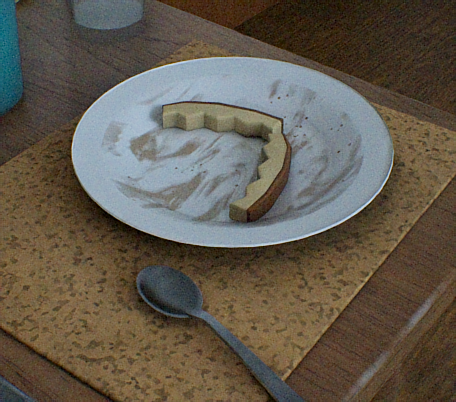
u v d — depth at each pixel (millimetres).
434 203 550
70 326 464
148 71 630
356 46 2372
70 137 602
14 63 622
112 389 431
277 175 539
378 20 2491
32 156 585
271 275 495
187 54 692
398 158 582
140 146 582
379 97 648
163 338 458
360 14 2520
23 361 450
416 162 579
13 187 558
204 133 596
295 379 440
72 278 493
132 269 499
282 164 548
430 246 519
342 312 477
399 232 524
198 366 443
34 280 492
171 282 486
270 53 700
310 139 590
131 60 691
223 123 593
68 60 691
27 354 453
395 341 461
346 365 447
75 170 536
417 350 1524
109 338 458
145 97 610
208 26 736
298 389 435
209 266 501
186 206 535
